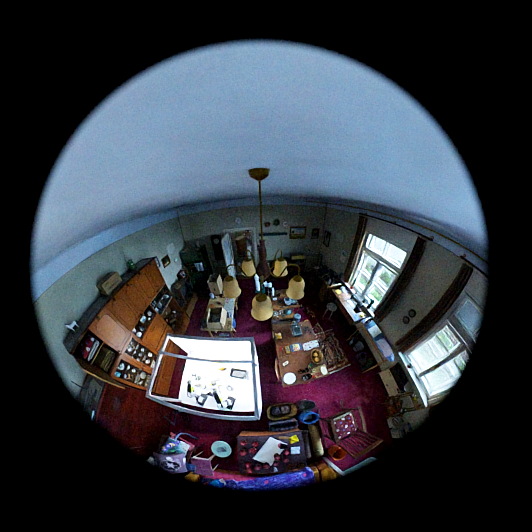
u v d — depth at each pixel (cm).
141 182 26.8
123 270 140.3
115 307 91.0
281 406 123.2
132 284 132.5
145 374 98.4
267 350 237.1
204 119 9.7
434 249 59.5
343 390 123.5
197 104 5.8
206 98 5.1
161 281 212.1
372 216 168.0
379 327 166.7
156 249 243.0
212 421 90.0
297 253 425.5
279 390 153.5
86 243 61.3
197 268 368.5
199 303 373.0
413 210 59.5
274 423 84.0
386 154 11.8
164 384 121.5
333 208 321.1
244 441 48.5
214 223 368.1
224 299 292.1
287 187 123.8
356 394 104.8
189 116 7.8
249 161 36.7
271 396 143.5
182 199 125.6
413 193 23.9
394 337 120.8
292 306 270.2
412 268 96.6
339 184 67.8
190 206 327.4
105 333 61.6
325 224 385.9
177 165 26.4
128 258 154.0
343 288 289.5
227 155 28.5
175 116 6.6
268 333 278.1
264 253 73.9
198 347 148.8
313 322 293.0
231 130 15.0
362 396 95.1
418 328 69.6
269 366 202.3
